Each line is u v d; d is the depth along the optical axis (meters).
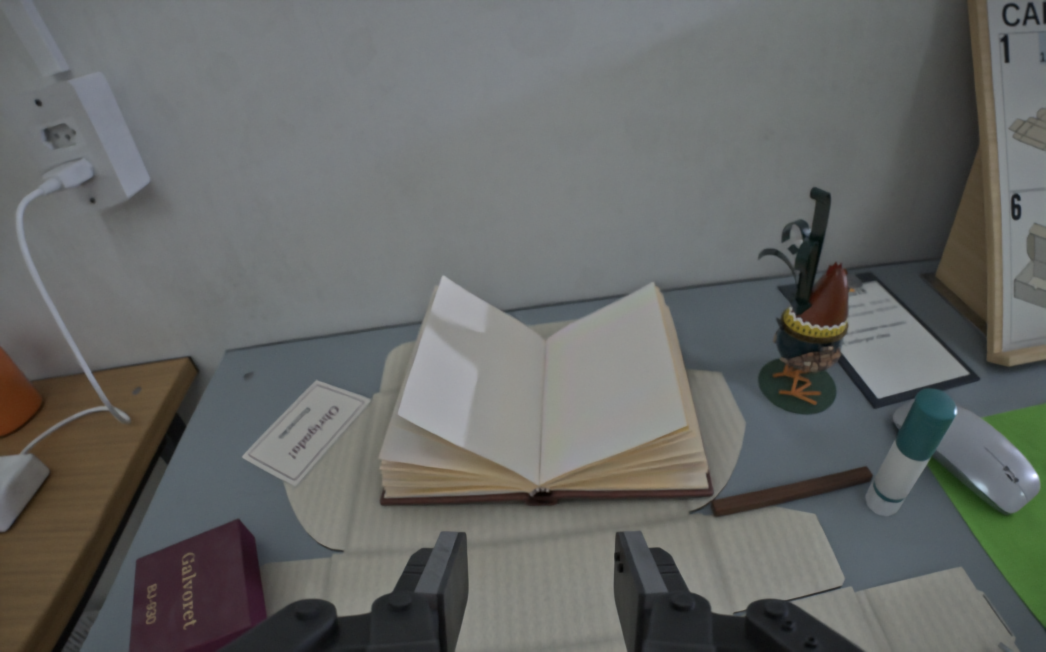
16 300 0.472
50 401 0.499
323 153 0.419
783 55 0.388
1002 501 0.275
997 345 0.373
